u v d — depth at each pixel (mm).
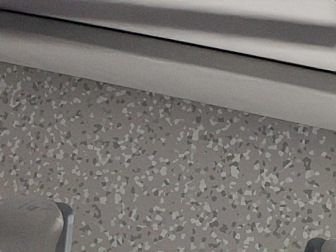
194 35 424
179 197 481
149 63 444
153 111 495
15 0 445
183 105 492
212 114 488
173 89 478
